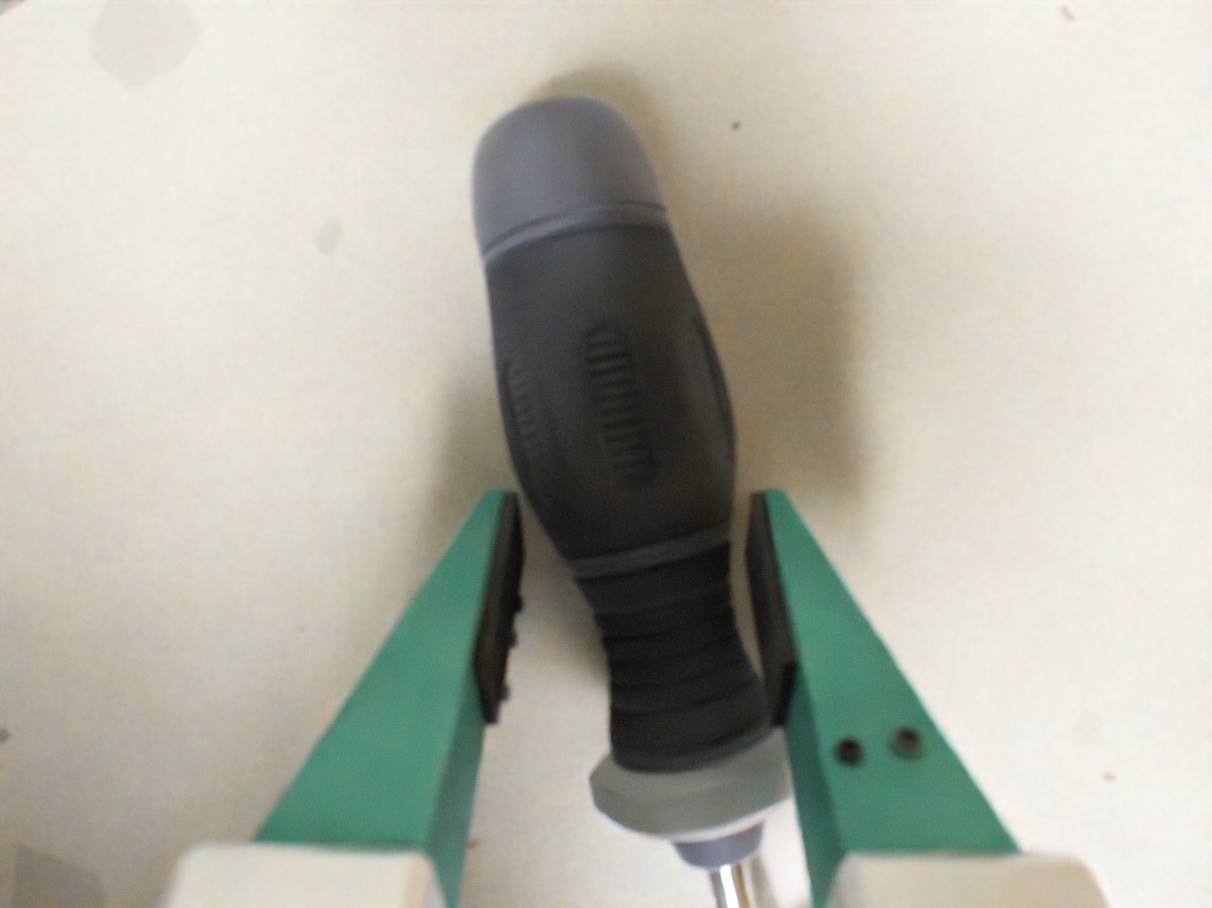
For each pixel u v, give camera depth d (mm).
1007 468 137
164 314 135
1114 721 136
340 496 135
